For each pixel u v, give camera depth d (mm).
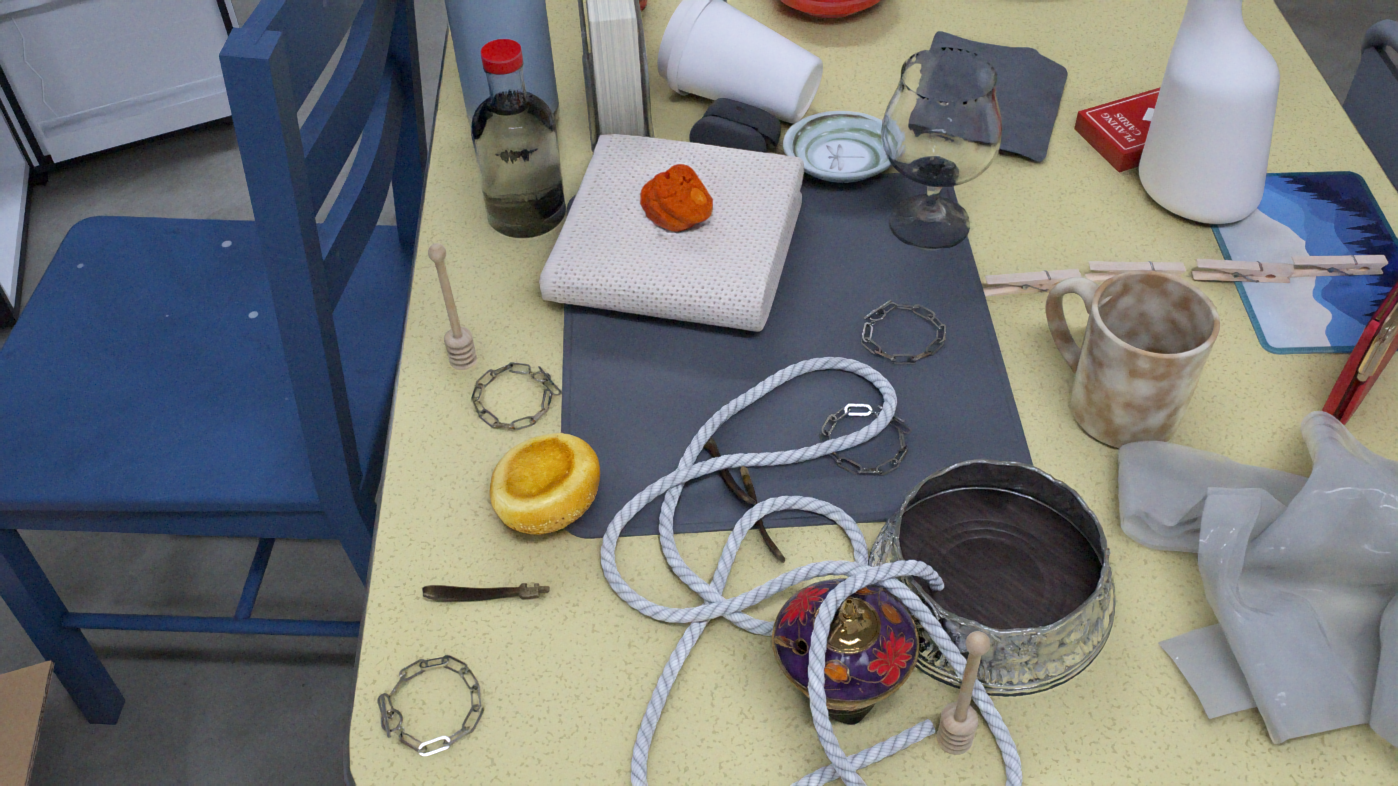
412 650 791
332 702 1610
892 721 750
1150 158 1026
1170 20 1229
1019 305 976
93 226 1531
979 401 911
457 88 1184
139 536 1789
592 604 809
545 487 821
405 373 946
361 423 1311
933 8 1253
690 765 736
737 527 827
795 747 741
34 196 2300
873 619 720
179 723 1595
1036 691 759
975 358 938
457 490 873
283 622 1444
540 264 1021
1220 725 742
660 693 757
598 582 820
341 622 1444
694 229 972
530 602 812
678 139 1124
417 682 776
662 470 877
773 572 822
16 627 1694
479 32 1035
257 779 1543
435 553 839
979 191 1067
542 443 852
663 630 796
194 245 1502
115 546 1779
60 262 1489
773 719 753
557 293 959
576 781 731
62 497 1258
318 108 1063
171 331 1408
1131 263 985
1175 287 857
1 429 1318
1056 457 878
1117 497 854
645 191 992
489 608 809
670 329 966
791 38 1224
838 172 1070
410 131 1377
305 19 960
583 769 736
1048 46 1205
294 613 1699
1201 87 946
